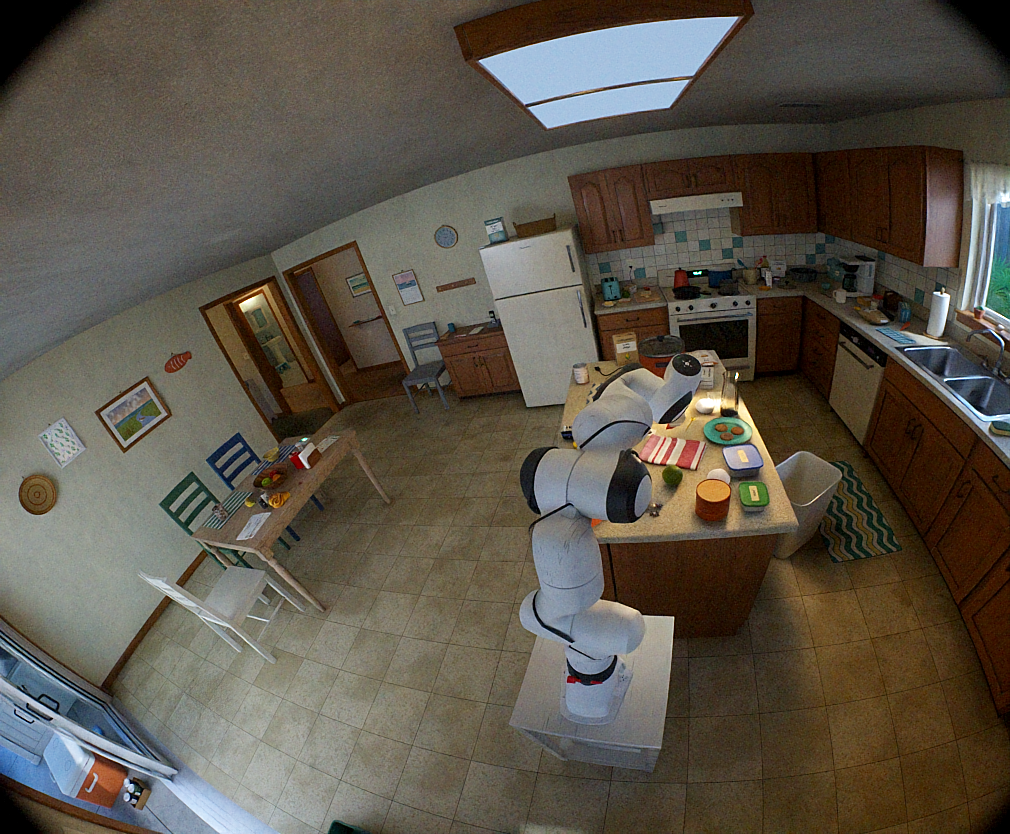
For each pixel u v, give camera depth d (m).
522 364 3.552
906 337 1.680
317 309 6.706
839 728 1.002
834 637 1.341
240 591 1.957
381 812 1.156
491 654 1.816
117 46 0.198
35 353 1.521
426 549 2.584
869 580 1.486
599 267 3.527
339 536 2.908
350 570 2.558
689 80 0.971
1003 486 0.863
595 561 0.585
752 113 1.905
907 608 1.270
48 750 0.914
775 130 2.313
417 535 2.724
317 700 1.709
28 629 1.321
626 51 0.696
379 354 6.247
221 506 2.130
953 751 0.650
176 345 2.933
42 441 1.706
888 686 1.037
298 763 1.379
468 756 1.367
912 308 1.888
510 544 2.451
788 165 2.275
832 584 1.563
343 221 3.659
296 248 3.938
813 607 1.509
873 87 0.958
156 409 2.731
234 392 3.603
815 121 2.044
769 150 2.446
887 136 1.491
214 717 1.617
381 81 0.774
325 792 1.243
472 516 2.764
